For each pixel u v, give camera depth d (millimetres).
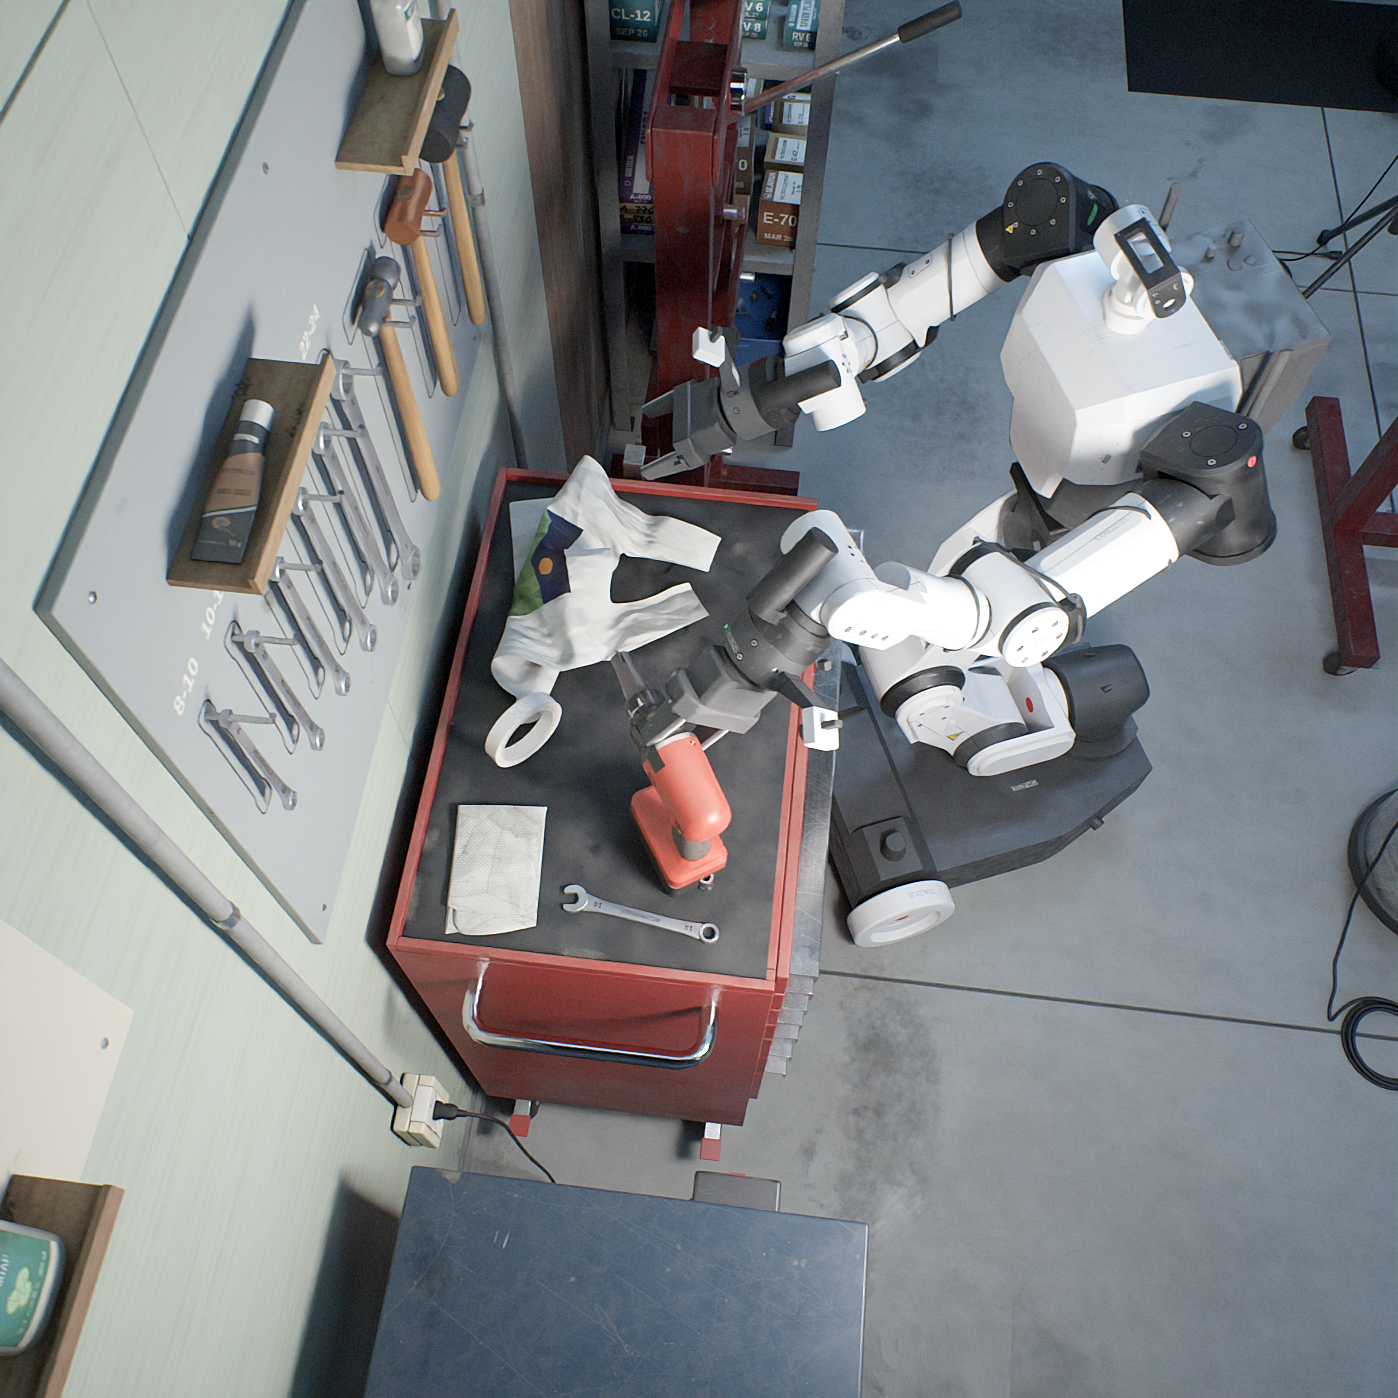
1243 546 1408
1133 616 2804
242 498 875
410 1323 1313
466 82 1281
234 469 879
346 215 1117
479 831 1491
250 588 850
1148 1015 2388
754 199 2627
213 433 901
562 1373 1293
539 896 1463
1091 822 2450
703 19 1943
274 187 960
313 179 1034
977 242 1620
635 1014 1563
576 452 2592
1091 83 3654
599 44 2164
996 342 3182
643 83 2645
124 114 764
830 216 3390
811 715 1195
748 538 1701
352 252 1142
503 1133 2280
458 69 1275
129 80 767
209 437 896
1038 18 3792
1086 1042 2364
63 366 728
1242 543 1404
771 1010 1595
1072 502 1605
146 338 818
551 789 1526
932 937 2457
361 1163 1538
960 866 2352
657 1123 2290
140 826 829
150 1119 945
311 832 1196
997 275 1632
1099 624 2794
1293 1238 2207
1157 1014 2389
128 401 795
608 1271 1338
